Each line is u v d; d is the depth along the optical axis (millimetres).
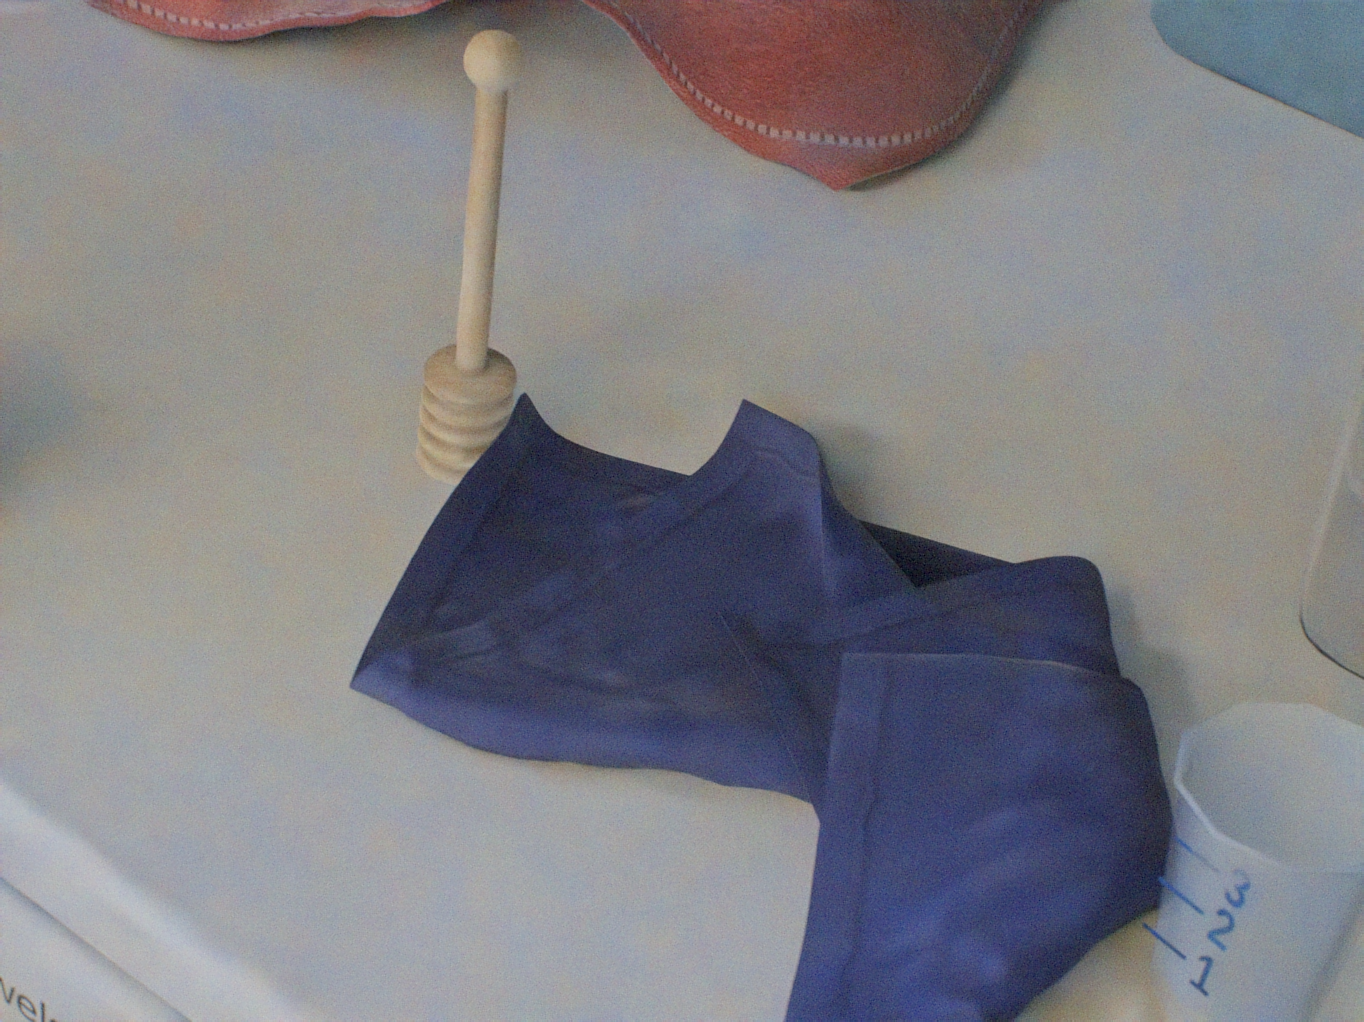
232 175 819
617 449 751
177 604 694
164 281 782
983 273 821
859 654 681
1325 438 783
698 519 731
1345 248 848
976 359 793
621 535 724
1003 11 901
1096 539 744
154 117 836
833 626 701
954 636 697
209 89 848
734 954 634
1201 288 827
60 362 754
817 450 730
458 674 672
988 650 693
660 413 763
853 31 851
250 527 716
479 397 719
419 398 757
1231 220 852
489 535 719
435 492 732
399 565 712
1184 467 768
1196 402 789
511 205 822
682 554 721
